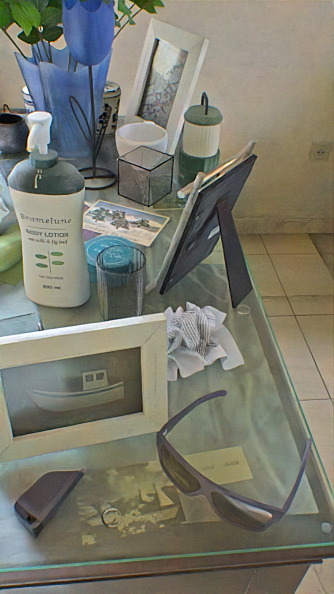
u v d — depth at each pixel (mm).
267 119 2026
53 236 662
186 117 955
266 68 1896
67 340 497
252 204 2276
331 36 1846
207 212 690
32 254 686
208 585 567
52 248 674
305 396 1650
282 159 2147
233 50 1843
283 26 1808
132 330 513
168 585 555
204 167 995
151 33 1144
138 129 1104
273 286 2078
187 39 1063
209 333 678
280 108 2002
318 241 2352
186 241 696
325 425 1567
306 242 2340
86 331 499
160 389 558
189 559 494
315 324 1917
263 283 2089
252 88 1940
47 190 615
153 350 532
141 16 1741
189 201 647
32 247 679
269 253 2255
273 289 2063
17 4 787
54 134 1114
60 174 613
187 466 498
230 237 732
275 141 2090
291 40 1841
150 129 1102
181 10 1742
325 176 2221
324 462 1468
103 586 539
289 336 1860
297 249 2292
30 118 577
